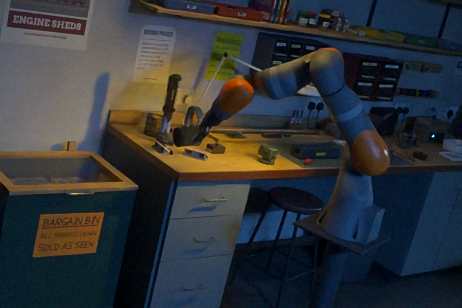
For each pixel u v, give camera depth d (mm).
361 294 4503
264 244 4523
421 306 4536
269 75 2944
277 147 3985
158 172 3354
